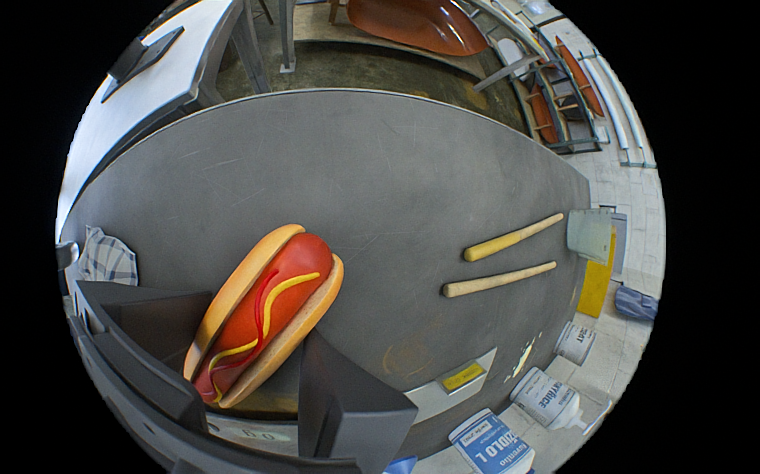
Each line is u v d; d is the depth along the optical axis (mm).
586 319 400
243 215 88
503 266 139
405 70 943
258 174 87
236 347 64
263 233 92
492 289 139
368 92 95
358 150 98
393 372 124
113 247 50
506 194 131
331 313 106
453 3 436
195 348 61
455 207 118
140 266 69
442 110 107
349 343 111
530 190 142
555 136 1080
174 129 66
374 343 116
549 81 804
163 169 69
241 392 67
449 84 1032
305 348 80
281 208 93
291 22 431
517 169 133
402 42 704
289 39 560
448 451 214
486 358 153
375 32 644
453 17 570
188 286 82
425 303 121
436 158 110
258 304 65
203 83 91
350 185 100
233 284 65
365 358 116
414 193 109
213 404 90
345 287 106
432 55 800
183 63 60
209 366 62
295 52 758
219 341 65
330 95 90
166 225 74
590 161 777
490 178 124
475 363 141
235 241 88
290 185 92
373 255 108
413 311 120
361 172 100
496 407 227
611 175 530
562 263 193
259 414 102
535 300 172
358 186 101
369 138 99
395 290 114
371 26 627
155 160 65
